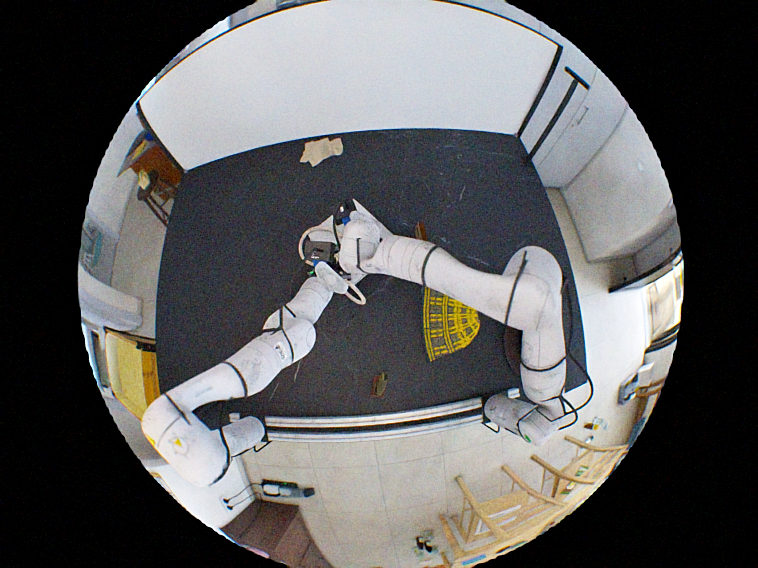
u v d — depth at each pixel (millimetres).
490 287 309
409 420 743
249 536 625
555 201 1997
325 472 1392
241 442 550
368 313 867
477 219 972
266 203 985
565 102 635
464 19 486
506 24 444
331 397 788
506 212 985
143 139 1134
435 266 366
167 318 842
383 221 962
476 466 1401
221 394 274
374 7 456
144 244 1850
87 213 850
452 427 733
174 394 198
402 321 861
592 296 1747
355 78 800
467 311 833
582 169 1632
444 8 441
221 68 564
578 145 1336
